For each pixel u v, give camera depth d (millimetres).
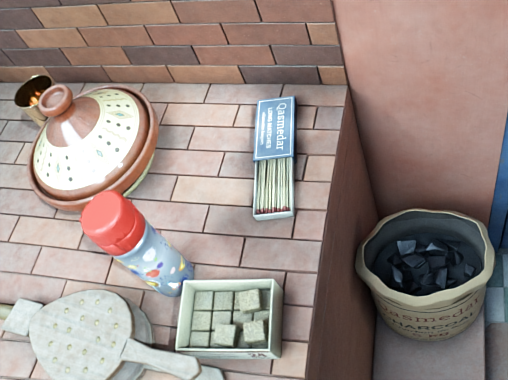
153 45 844
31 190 772
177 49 850
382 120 1037
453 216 1108
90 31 803
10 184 770
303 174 830
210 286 670
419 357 1260
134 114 777
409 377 1228
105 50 845
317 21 809
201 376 613
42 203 754
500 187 1262
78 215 748
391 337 1287
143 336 614
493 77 934
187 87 922
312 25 816
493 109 1010
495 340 1437
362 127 1056
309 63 889
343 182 910
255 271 722
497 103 995
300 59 881
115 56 859
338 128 884
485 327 1461
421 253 1112
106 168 713
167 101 900
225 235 759
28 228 724
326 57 878
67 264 696
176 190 792
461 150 1125
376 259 1112
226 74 907
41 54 843
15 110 868
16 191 763
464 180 1230
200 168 820
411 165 1175
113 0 750
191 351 600
